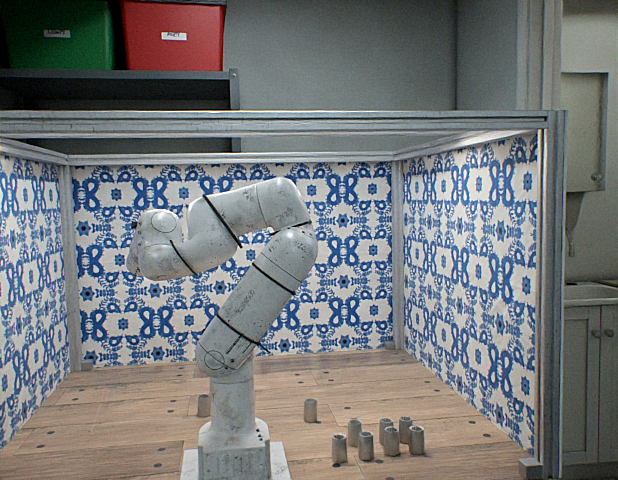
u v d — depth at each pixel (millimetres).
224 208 921
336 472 1008
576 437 2434
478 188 1233
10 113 796
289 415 1273
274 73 2550
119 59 2238
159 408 1335
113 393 1446
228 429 952
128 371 1628
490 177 1177
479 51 2408
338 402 1345
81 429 1225
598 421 2436
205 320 1715
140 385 1503
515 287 1092
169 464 1054
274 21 2531
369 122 880
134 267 1016
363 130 879
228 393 946
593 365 2407
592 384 2414
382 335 1803
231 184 1693
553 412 963
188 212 943
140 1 2039
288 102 2569
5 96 2294
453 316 1392
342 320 1779
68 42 2030
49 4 2005
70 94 2307
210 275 1706
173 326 1702
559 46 2029
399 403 1330
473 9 2455
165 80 2067
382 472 1004
